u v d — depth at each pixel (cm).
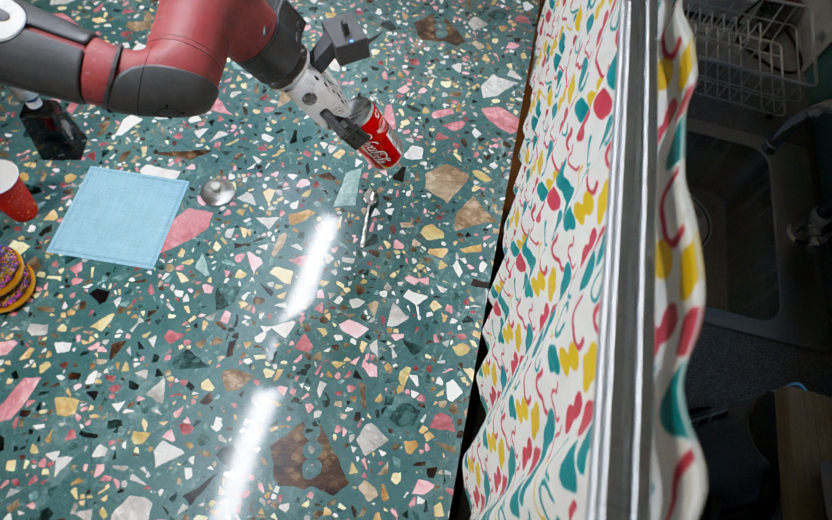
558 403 48.8
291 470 91.6
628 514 22.4
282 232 112.6
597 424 24.9
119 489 88.1
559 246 60.5
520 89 136.7
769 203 126.3
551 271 63.3
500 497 63.7
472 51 141.7
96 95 59.4
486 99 134.3
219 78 65.1
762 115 138.5
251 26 68.4
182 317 102.5
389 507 90.1
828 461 53.7
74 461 89.5
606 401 24.3
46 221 109.6
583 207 54.2
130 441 91.7
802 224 117.2
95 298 102.9
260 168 119.6
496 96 135.0
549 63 113.0
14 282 97.4
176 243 109.5
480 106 133.0
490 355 90.9
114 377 96.4
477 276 111.3
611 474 22.7
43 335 98.8
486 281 111.0
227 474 90.5
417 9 147.7
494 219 118.1
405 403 98.2
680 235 30.3
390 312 106.2
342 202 117.1
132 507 87.0
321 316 104.7
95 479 88.5
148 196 113.9
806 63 147.0
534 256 76.7
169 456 91.1
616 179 30.7
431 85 135.0
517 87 137.0
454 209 118.5
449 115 130.9
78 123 121.5
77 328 99.9
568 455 38.8
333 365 100.4
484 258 113.4
